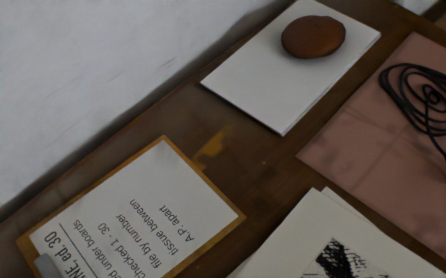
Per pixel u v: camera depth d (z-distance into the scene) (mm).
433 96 650
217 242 556
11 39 491
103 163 633
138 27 618
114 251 555
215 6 702
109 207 589
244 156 621
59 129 618
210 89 681
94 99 634
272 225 563
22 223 590
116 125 695
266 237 554
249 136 639
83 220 581
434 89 651
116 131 703
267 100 660
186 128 655
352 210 563
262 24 763
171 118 667
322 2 784
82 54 576
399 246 529
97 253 555
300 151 617
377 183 581
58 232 574
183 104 680
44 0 494
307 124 642
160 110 677
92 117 650
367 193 574
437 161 589
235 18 752
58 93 583
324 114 649
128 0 579
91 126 659
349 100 655
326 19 703
